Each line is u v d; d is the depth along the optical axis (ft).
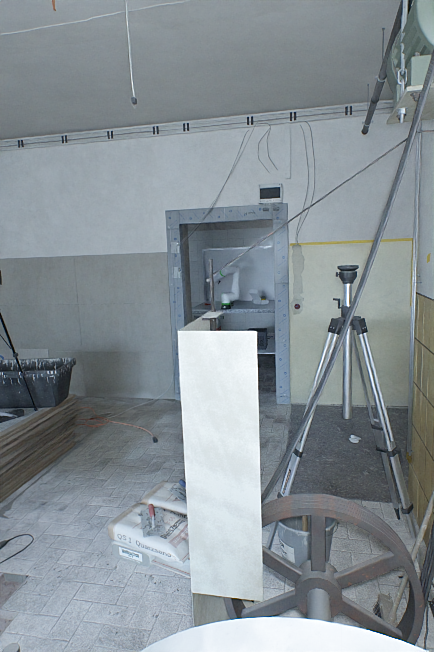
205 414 3.800
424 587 4.221
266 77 12.614
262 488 11.229
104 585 8.154
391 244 15.703
